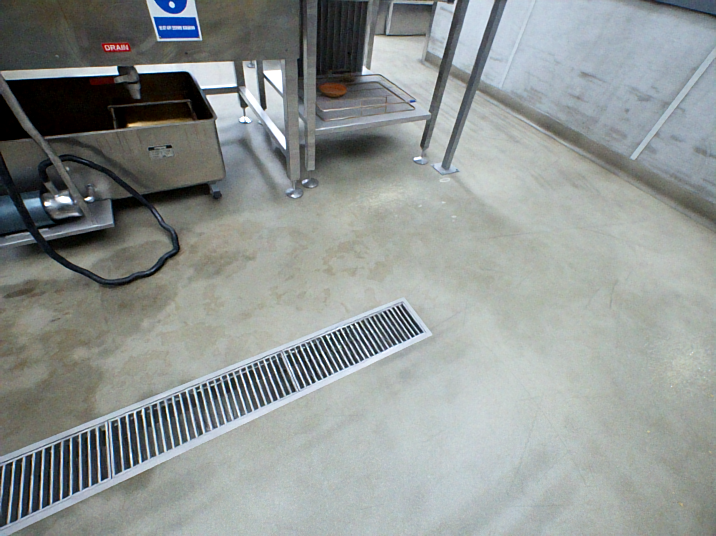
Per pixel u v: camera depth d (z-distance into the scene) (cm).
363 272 139.9
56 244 131.9
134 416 93.4
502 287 142.9
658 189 210.1
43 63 94.2
